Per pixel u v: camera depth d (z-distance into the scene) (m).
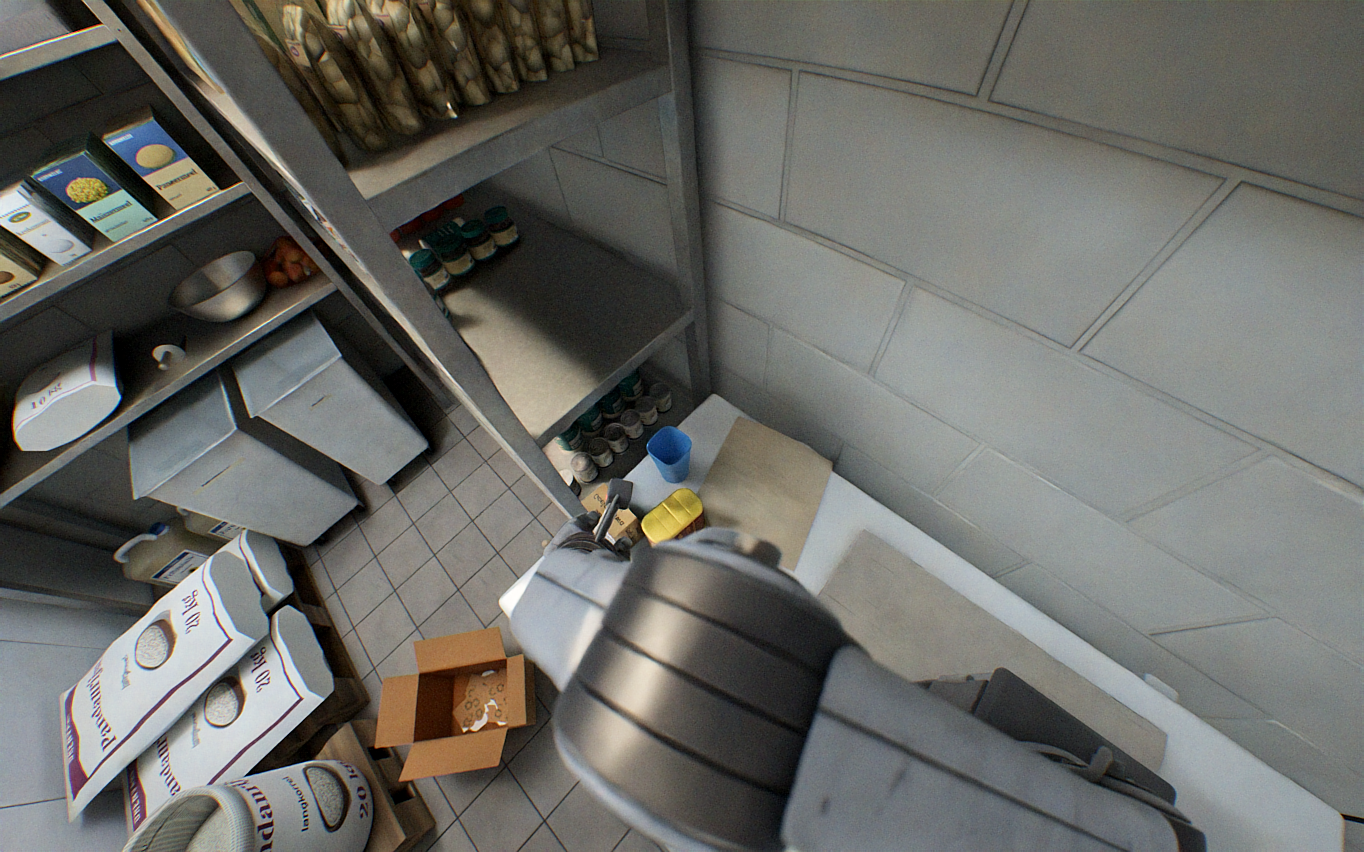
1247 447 0.349
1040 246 0.376
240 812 0.732
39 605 1.162
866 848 0.081
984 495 0.651
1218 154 0.254
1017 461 0.564
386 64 0.346
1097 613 0.630
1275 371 0.302
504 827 1.091
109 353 1.130
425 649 1.175
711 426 0.807
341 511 1.581
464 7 0.377
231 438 1.140
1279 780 0.429
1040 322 0.422
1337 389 0.280
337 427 1.394
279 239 1.362
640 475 0.760
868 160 0.438
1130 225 0.316
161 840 0.743
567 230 1.037
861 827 0.081
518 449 0.630
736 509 0.708
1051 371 0.447
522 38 0.421
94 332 1.218
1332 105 0.207
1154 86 0.255
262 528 1.354
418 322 0.408
